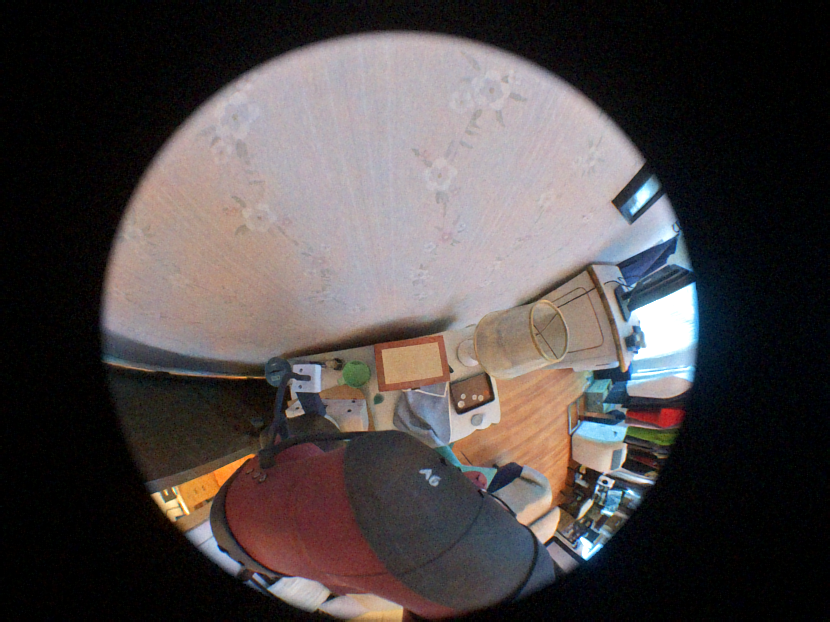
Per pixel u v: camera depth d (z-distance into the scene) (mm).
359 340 656
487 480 419
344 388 513
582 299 363
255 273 149
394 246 190
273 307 237
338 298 283
